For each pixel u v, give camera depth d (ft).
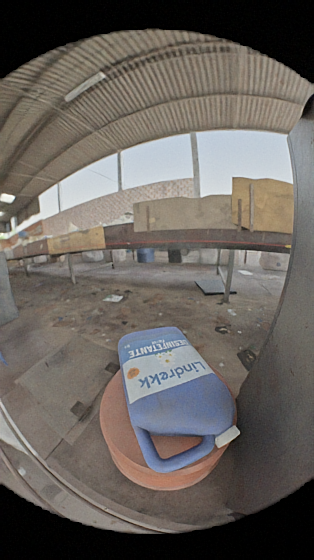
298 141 0.395
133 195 23.298
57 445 0.798
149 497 0.395
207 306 4.165
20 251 8.927
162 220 4.145
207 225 3.711
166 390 0.606
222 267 9.592
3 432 1.356
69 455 0.725
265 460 0.337
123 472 0.639
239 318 3.364
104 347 2.617
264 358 1.028
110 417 0.714
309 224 0.558
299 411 0.364
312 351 0.463
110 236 5.106
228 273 3.968
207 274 7.840
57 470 0.498
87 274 9.131
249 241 3.434
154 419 0.485
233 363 2.047
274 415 0.558
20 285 7.262
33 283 7.535
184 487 0.485
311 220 0.532
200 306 4.197
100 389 1.688
